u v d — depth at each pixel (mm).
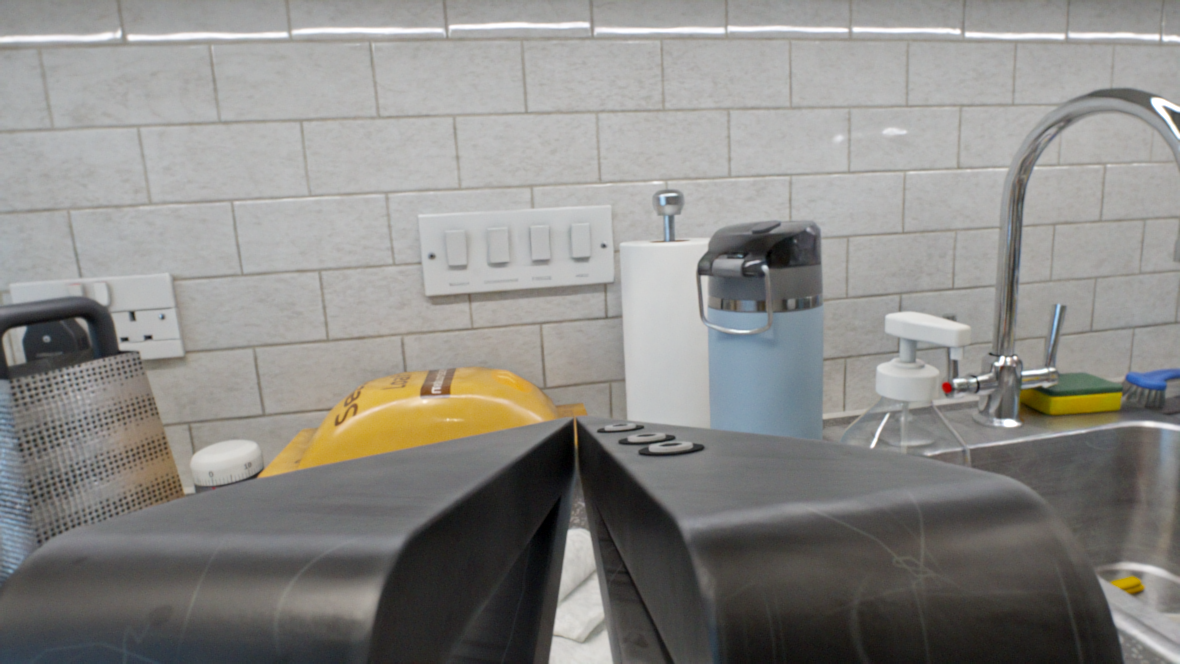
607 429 76
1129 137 795
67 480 389
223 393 640
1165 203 823
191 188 603
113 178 588
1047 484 687
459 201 652
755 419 415
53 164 577
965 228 771
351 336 655
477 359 684
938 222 762
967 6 722
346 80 613
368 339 659
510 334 686
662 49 665
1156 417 708
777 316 399
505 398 573
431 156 640
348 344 656
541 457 72
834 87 708
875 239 750
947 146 747
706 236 709
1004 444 670
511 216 656
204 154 600
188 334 624
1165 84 792
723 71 681
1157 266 838
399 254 650
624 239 692
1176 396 775
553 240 669
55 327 572
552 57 646
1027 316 810
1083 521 702
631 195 685
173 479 454
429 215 641
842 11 695
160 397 629
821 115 711
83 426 400
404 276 655
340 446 543
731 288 409
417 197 644
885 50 712
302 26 597
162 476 446
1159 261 837
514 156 655
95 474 405
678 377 592
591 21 647
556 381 705
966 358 803
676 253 571
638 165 681
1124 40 769
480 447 67
